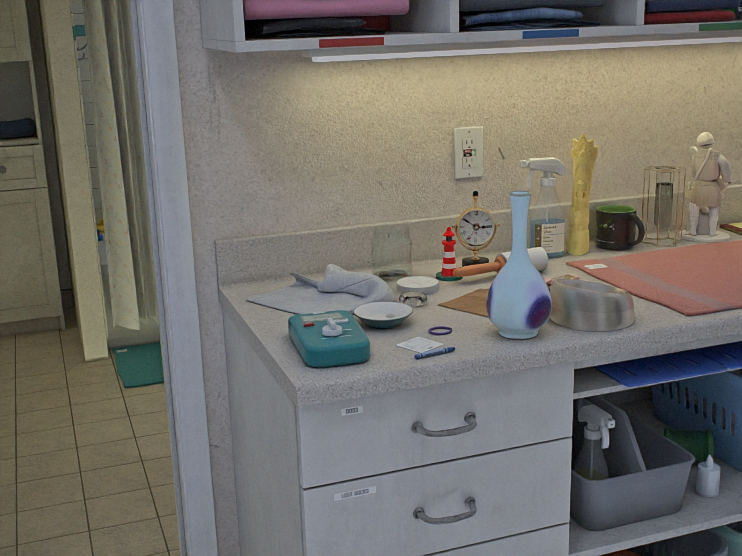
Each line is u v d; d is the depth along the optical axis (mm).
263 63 1945
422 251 2145
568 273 2036
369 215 2106
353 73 2015
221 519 2164
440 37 1730
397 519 1613
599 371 1800
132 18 1884
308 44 1652
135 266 4257
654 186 2343
